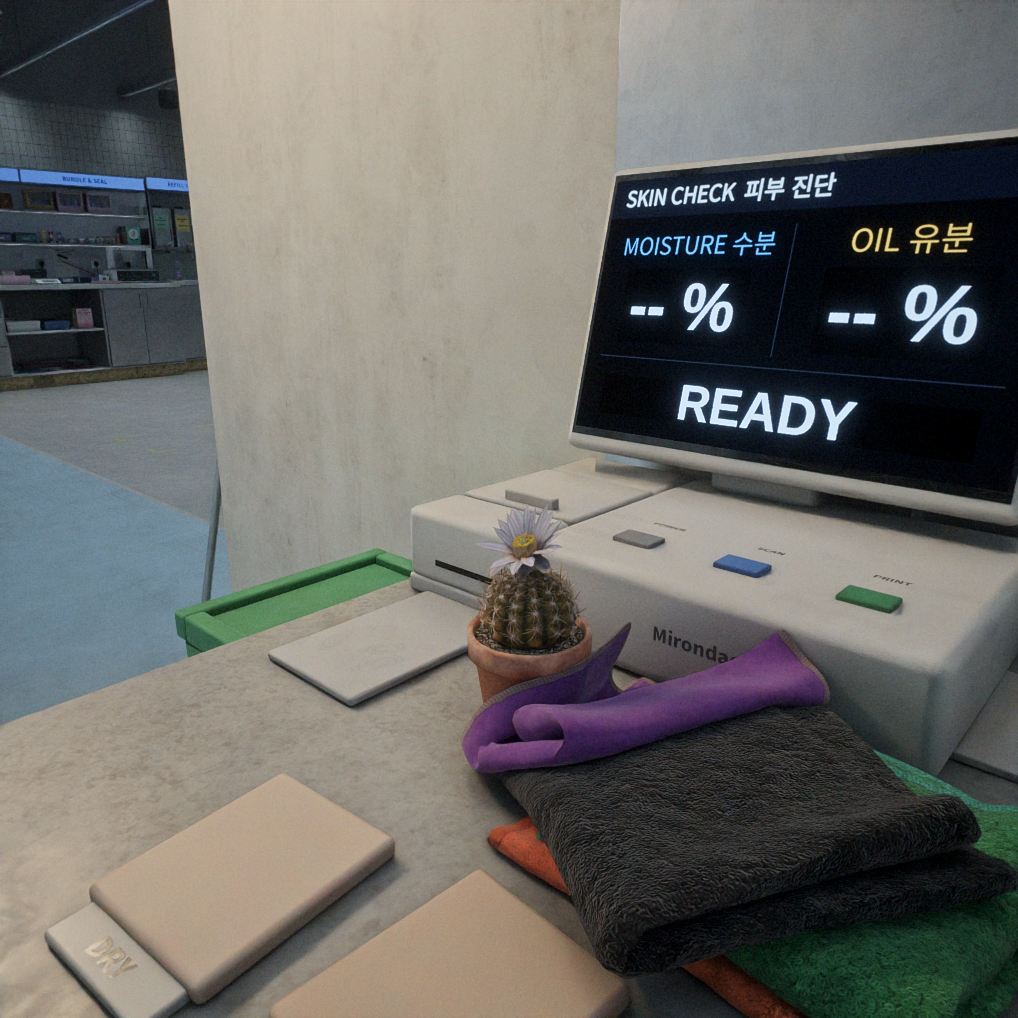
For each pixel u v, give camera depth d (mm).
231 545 1401
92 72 7425
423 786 346
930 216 466
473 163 837
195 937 256
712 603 393
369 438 1061
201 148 1196
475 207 848
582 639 373
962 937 234
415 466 1007
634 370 598
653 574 420
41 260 7385
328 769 358
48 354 7588
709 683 348
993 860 246
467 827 320
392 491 1051
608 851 249
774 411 525
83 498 3570
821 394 505
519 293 831
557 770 306
